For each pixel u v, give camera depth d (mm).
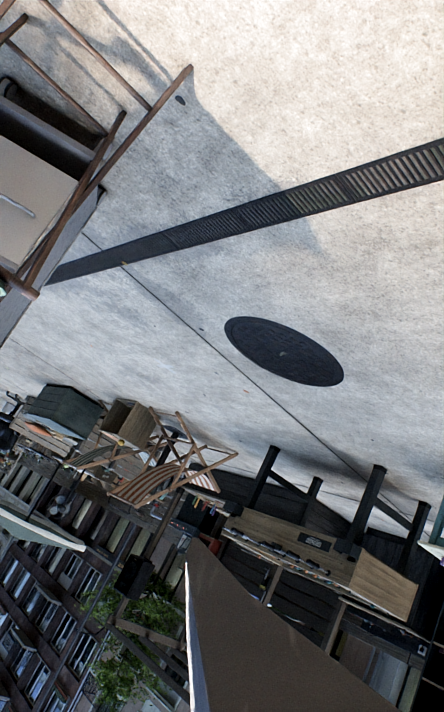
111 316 3769
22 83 1911
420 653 5686
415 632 5415
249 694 61
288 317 2578
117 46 1561
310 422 3857
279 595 7617
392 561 5919
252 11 1277
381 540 6154
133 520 11200
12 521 10924
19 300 1957
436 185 1487
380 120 1383
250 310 2696
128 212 2381
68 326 4516
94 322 4079
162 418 6209
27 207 1807
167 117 1730
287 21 1260
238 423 4821
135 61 1581
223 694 61
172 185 2049
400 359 2447
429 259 1766
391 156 1463
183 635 8031
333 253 1971
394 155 1456
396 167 1489
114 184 2229
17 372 8161
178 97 1630
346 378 2900
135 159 2009
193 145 1793
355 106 1380
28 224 1796
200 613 84
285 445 4757
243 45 1370
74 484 10810
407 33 1161
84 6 1487
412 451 3437
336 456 4332
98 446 7593
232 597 91
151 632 7737
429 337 2178
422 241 1706
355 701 60
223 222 2112
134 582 7245
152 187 2122
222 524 8793
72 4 1500
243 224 2058
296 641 75
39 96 1934
